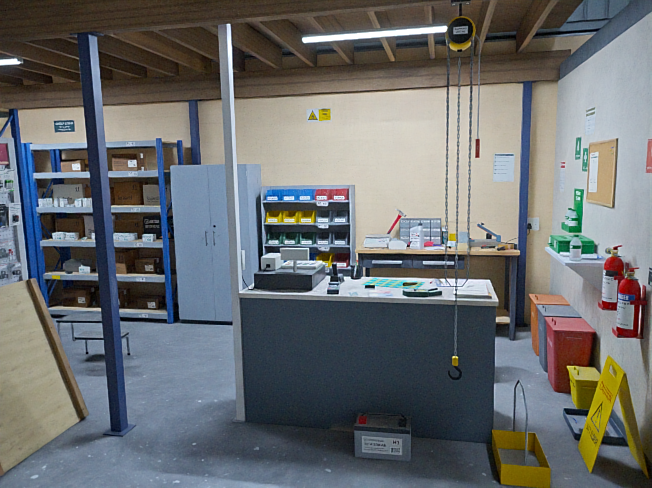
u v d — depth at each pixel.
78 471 3.053
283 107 5.947
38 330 3.586
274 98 5.954
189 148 6.265
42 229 6.485
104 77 6.191
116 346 3.418
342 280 3.674
